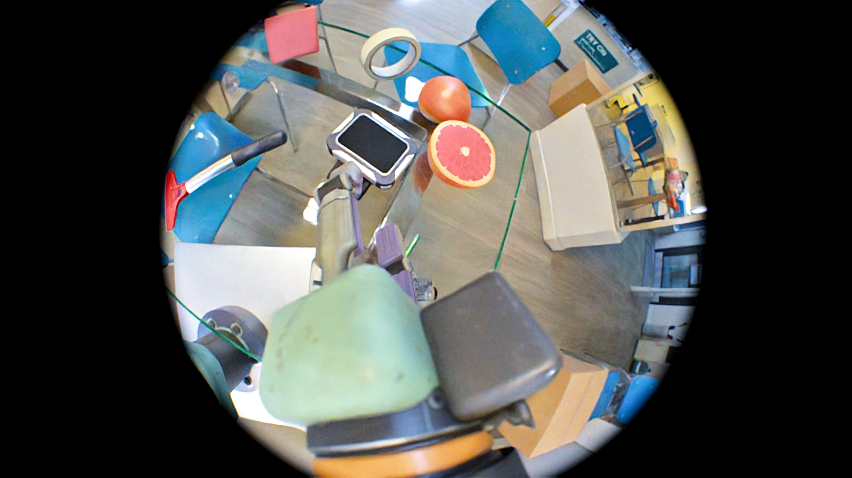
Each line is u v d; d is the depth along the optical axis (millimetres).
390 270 110
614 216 905
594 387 752
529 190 1377
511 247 1258
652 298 2277
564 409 657
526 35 517
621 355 1786
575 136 1065
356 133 243
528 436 657
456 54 755
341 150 236
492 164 304
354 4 1100
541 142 1348
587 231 1044
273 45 168
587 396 727
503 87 1461
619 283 1788
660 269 2311
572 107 1514
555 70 1914
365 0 1141
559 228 1249
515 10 488
